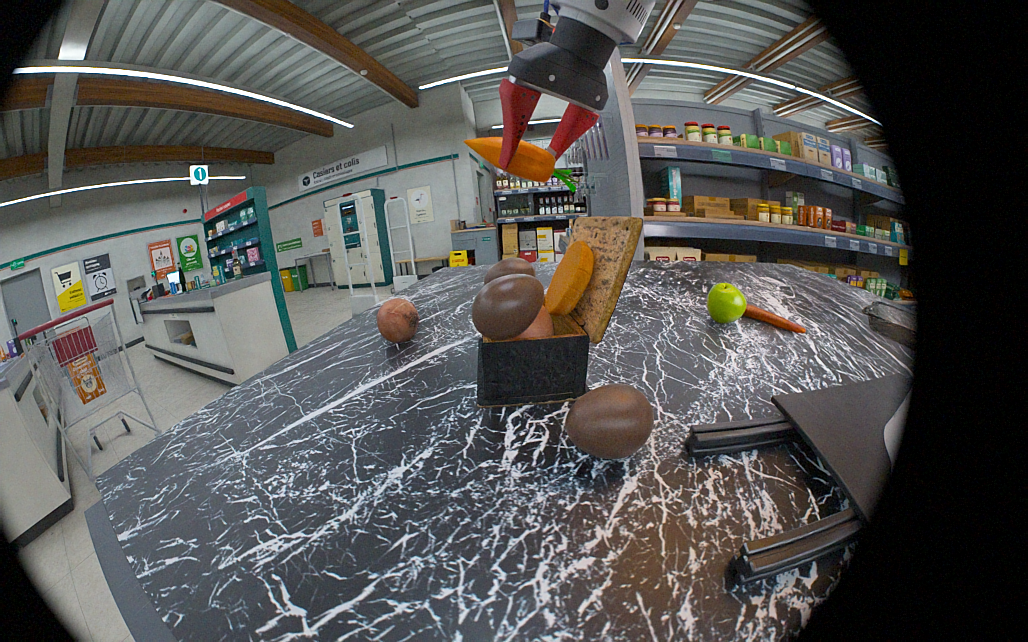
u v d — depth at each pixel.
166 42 1.502
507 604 0.105
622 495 0.154
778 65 1.317
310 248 6.785
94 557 0.438
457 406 0.299
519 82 0.202
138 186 3.875
